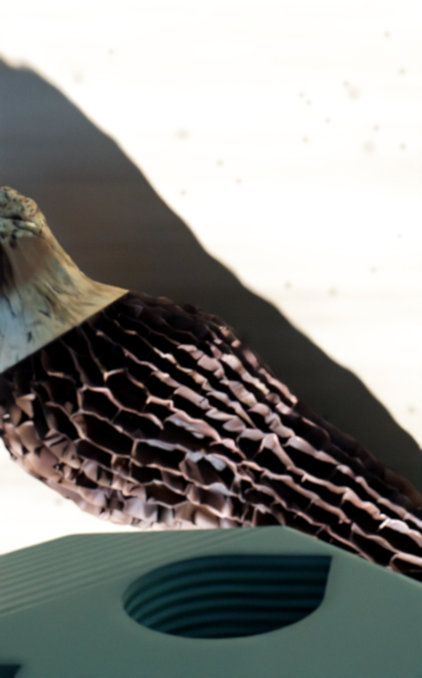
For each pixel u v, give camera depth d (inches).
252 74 5.69
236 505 5.13
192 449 4.93
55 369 4.98
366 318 5.71
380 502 5.25
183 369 4.98
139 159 5.71
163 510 5.05
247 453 5.14
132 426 4.92
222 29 5.68
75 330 5.04
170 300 5.40
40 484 5.78
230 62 5.69
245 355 5.26
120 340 5.01
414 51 5.66
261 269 5.72
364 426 5.73
